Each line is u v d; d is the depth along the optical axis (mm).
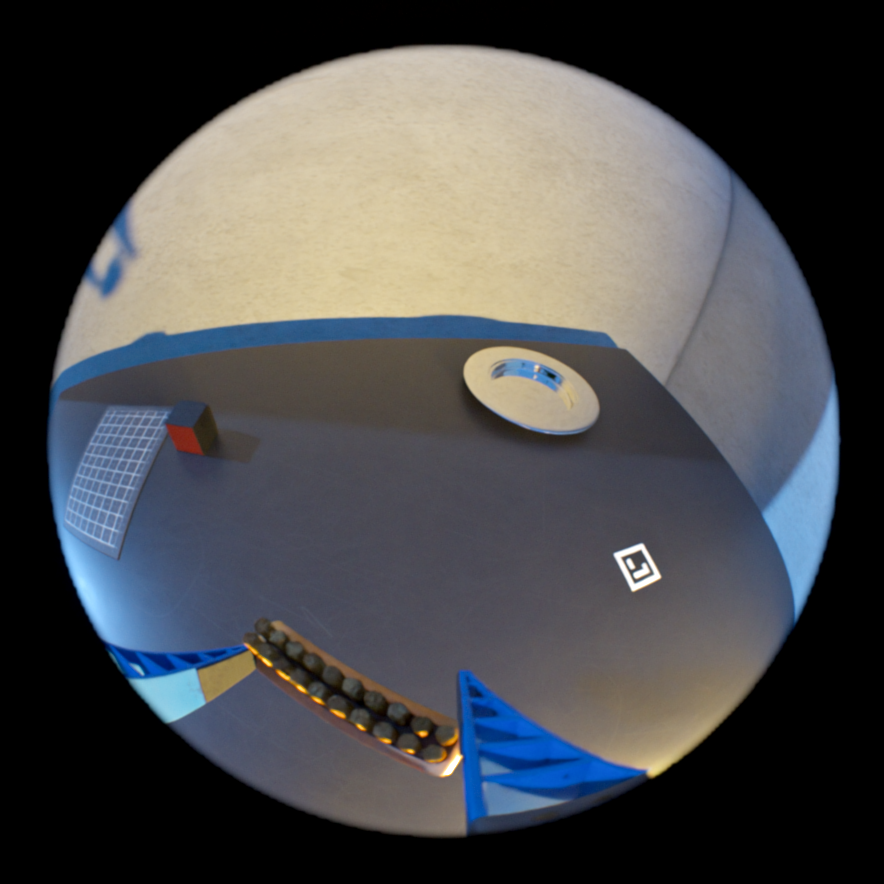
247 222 607
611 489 519
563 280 910
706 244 855
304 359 637
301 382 586
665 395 786
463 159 625
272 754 194
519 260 845
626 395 739
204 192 501
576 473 532
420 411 578
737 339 923
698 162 585
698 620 357
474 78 444
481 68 412
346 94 432
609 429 632
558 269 882
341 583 355
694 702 259
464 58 374
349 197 641
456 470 499
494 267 848
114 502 334
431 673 299
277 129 454
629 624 356
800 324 579
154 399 495
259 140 459
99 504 319
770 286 687
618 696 286
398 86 443
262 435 485
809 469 616
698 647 325
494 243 799
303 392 568
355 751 224
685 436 671
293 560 362
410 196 673
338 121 490
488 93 486
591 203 743
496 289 896
